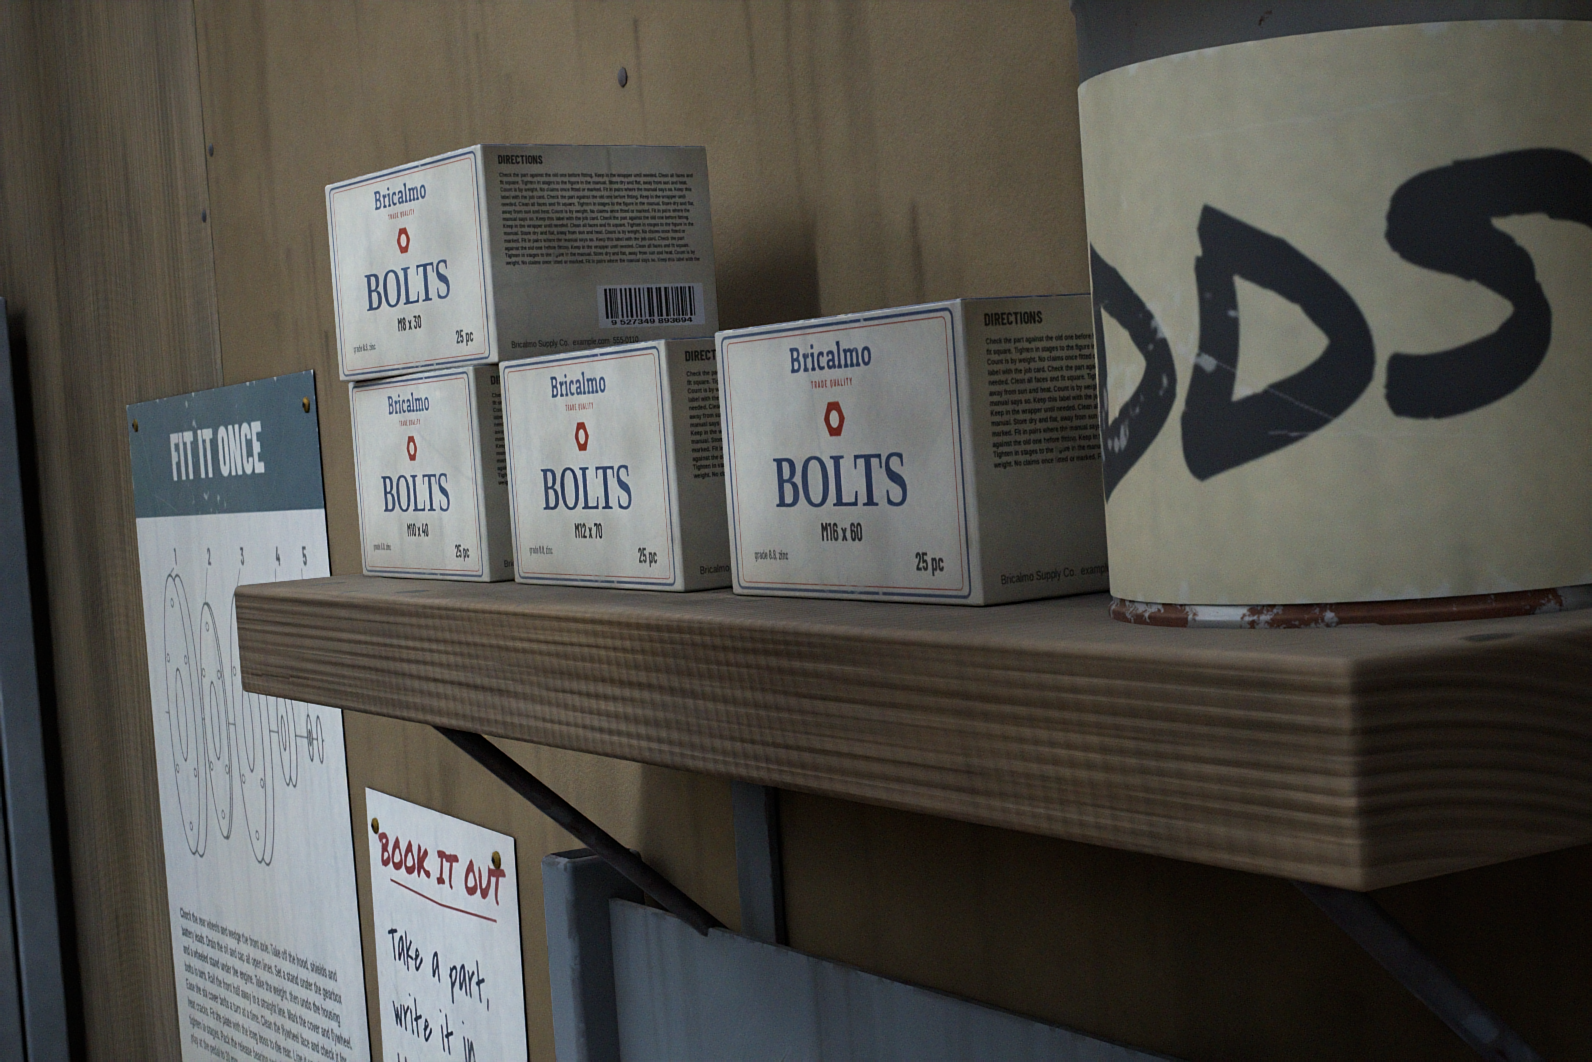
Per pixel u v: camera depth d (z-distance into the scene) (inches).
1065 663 21.05
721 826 43.05
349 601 35.60
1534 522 20.48
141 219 69.30
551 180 35.92
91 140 72.93
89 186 73.51
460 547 36.38
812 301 39.04
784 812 41.13
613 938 44.22
